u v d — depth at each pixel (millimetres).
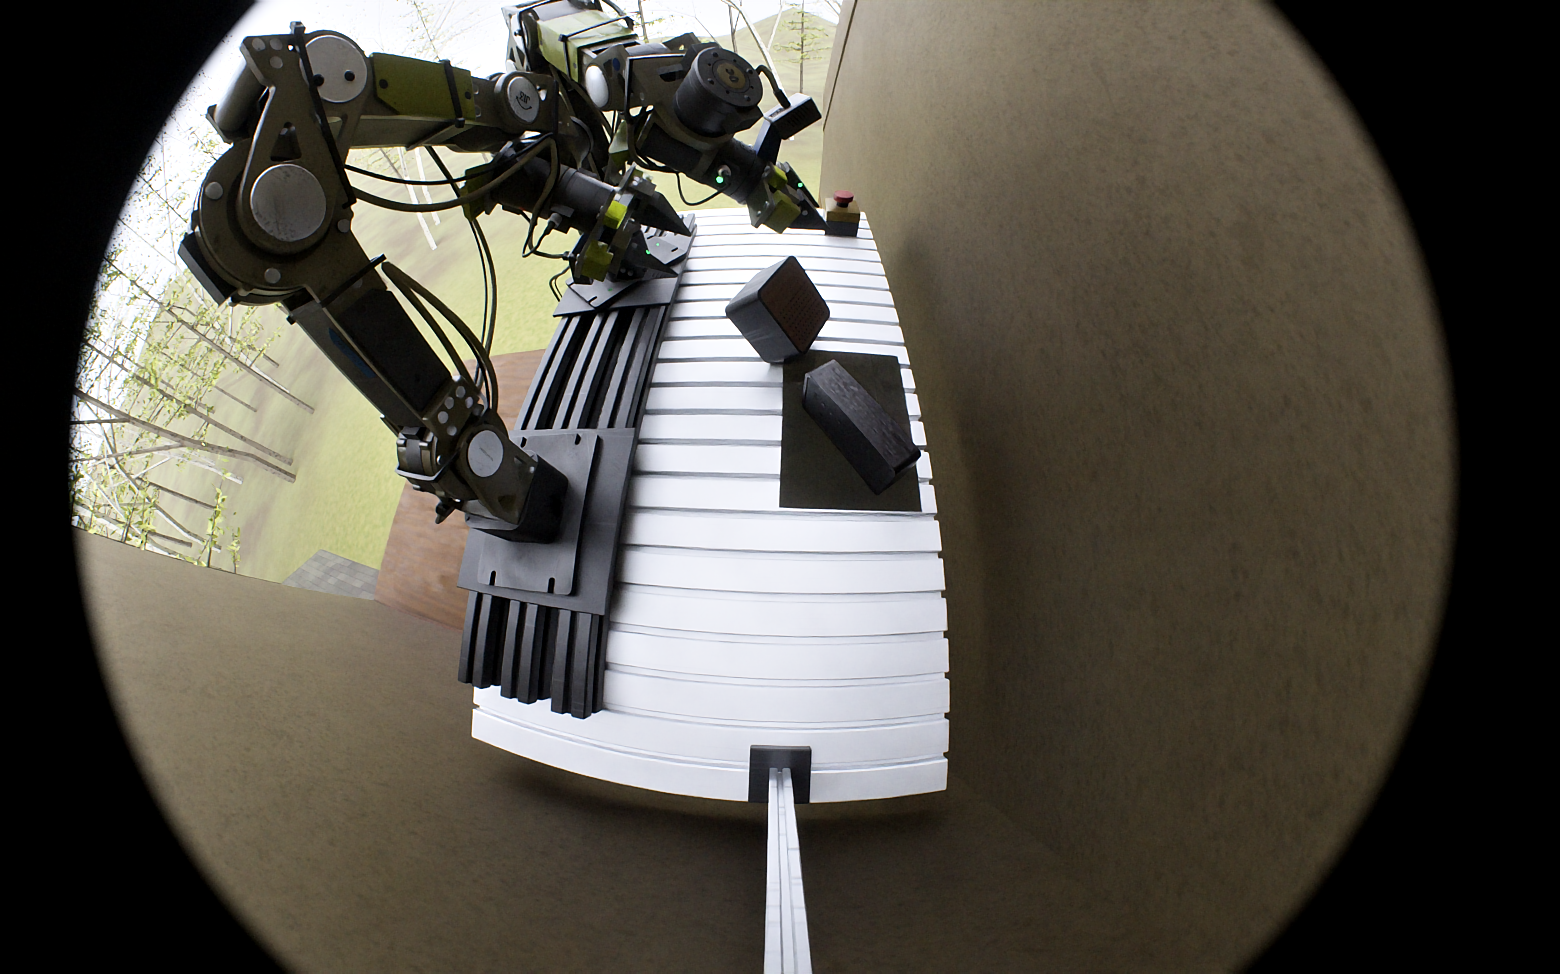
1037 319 280
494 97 126
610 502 334
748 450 406
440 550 1105
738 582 347
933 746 272
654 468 399
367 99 56
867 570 349
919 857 196
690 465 400
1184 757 91
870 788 258
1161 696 124
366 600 939
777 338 397
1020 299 303
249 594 355
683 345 476
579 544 313
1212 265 95
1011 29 165
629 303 455
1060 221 218
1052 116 178
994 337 363
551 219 226
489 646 283
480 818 180
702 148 207
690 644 322
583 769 265
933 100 383
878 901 150
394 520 1155
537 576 295
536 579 294
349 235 85
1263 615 72
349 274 93
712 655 318
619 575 350
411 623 863
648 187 277
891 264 734
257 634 242
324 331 98
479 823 173
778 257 562
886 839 232
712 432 417
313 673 261
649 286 469
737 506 379
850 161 1066
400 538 1121
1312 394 51
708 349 471
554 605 292
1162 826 81
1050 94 168
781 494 384
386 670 416
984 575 381
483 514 252
